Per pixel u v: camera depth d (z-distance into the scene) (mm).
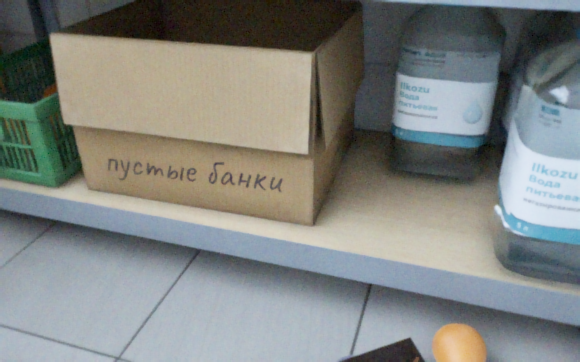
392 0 530
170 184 806
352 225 767
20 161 870
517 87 796
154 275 860
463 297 685
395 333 743
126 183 833
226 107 692
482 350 650
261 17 948
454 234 743
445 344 653
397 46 966
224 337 742
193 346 729
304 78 644
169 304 801
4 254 915
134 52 702
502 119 866
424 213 791
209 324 764
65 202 844
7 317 783
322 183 788
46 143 829
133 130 752
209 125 711
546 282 654
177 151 770
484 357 651
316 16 916
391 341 730
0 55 1029
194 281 846
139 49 698
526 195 599
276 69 651
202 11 977
